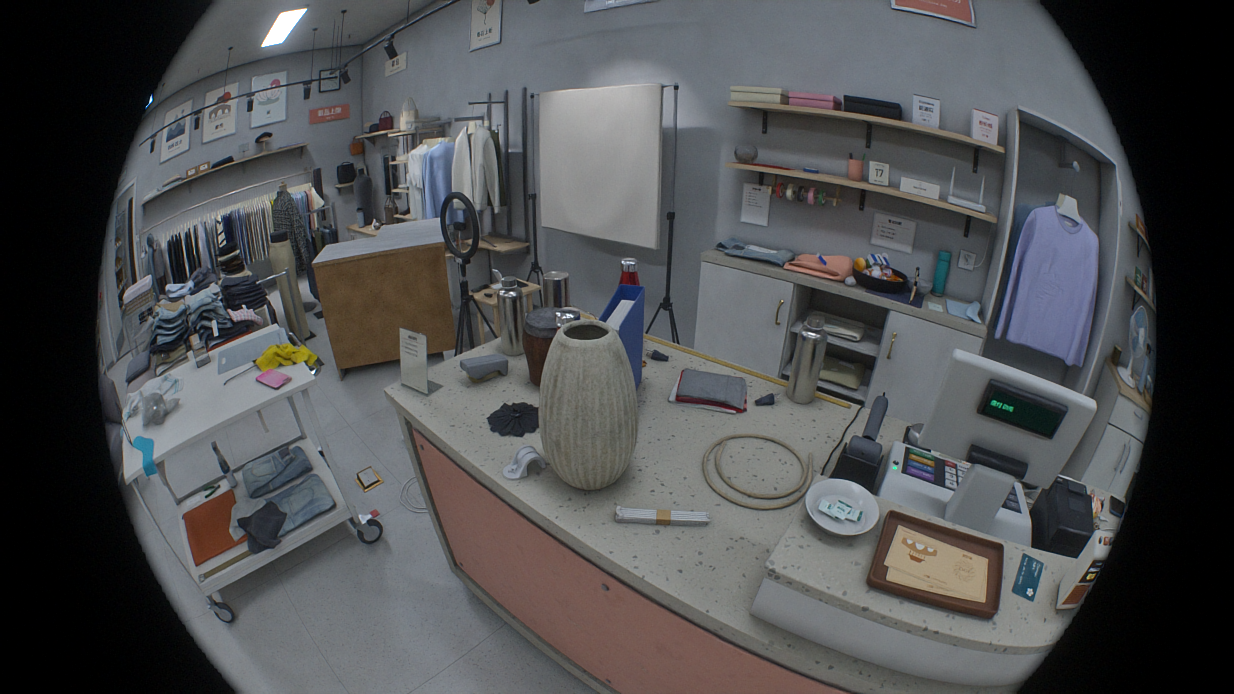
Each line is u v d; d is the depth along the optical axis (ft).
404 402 3.410
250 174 12.959
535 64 9.774
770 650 1.702
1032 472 1.661
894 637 1.377
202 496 4.253
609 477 2.561
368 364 9.753
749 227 8.112
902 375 5.995
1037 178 4.522
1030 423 1.548
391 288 8.799
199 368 4.051
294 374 4.157
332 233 10.419
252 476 4.793
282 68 12.249
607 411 2.338
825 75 6.223
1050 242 4.102
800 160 7.074
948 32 4.565
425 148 11.468
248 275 9.042
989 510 1.746
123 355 8.730
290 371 4.206
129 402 2.797
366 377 9.225
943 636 1.096
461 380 3.758
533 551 2.963
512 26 9.764
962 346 5.265
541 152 9.254
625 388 2.397
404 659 3.749
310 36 11.074
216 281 9.251
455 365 3.986
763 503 2.554
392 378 9.253
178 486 4.959
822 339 3.276
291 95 13.180
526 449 2.812
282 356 4.325
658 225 8.219
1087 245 3.609
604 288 10.839
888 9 5.040
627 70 8.418
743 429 3.233
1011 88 4.242
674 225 9.090
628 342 3.138
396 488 6.305
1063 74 3.207
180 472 5.303
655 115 7.355
